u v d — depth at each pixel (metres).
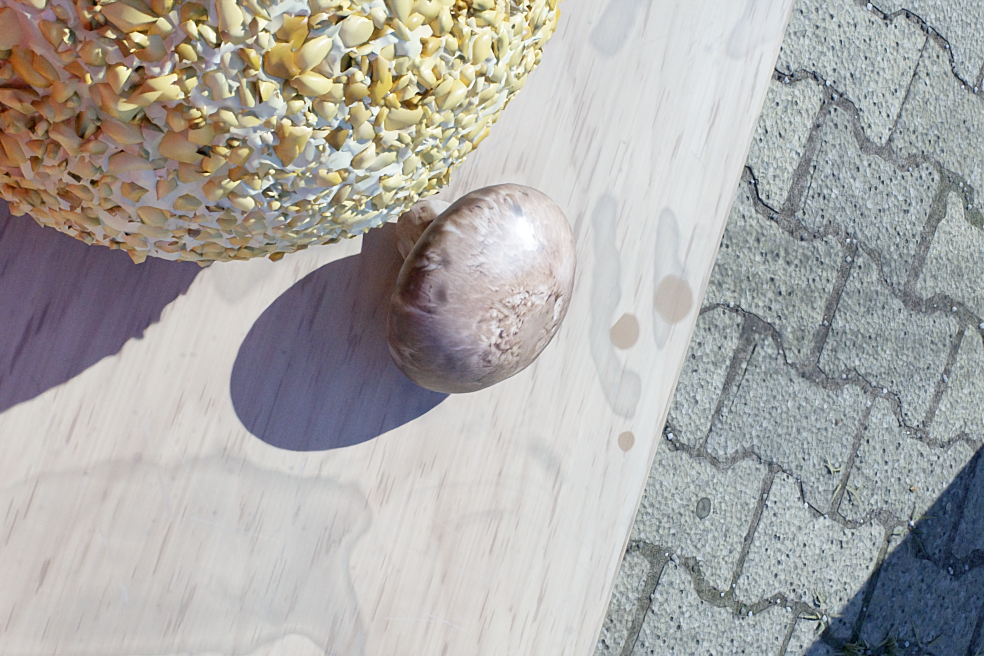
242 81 0.167
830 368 1.443
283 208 0.187
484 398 0.288
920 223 1.501
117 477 0.245
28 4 0.159
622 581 1.311
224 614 0.259
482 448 0.289
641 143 0.304
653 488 1.320
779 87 1.356
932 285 1.526
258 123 0.173
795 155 1.379
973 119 1.534
